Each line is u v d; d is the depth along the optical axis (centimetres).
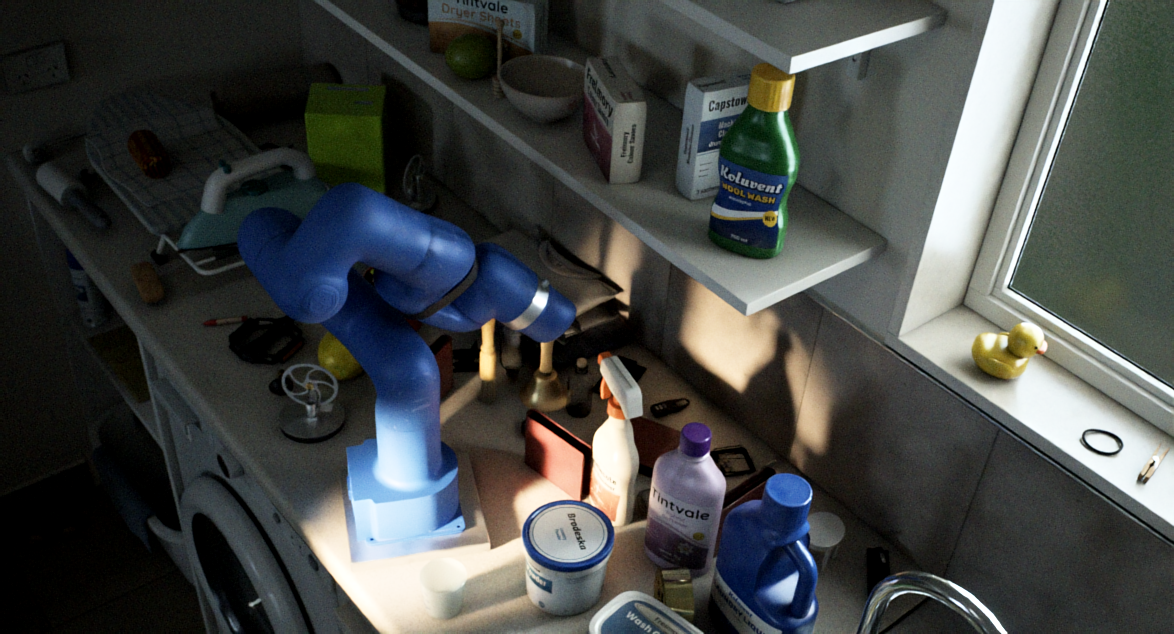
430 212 221.3
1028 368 152.2
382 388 145.1
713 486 150.8
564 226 202.9
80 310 244.1
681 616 148.0
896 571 166.9
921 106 138.6
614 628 141.5
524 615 153.1
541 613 153.7
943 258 150.0
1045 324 154.1
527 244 202.9
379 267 132.8
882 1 130.6
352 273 146.8
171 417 207.8
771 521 138.5
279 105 237.6
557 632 151.7
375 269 139.4
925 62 135.8
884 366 157.9
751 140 134.3
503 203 215.1
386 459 153.0
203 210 188.7
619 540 165.0
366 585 153.8
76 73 222.3
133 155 204.1
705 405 189.2
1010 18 129.0
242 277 199.9
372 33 177.3
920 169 142.2
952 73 133.7
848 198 152.6
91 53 222.2
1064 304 152.7
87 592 255.5
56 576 257.5
